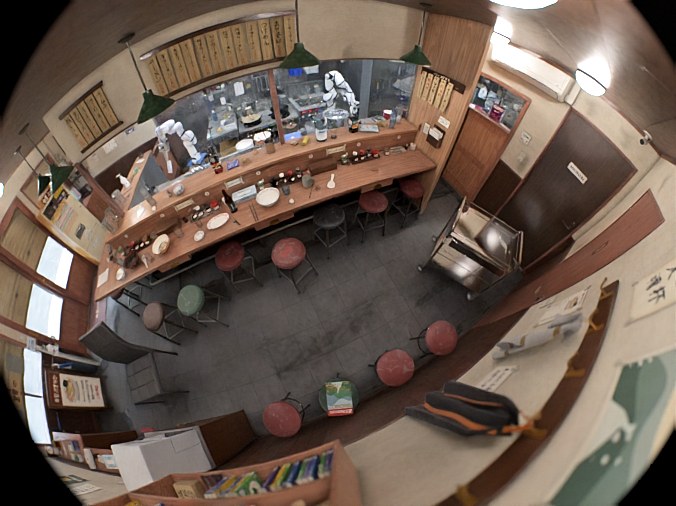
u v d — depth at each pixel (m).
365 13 1.021
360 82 3.027
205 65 0.895
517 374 0.547
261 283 2.124
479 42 0.945
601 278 0.533
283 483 0.343
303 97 3.110
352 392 1.299
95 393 0.904
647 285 0.208
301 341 1.882
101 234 1.991
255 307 2.028
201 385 1.520
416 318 2.043
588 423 0.138
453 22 0.990
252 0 0.632
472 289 2.012
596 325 0.347
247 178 1.682
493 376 0.664
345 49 1.265
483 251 1.600
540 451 0.175
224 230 1.544
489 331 1.362
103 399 0.967
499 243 1.655
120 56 0.450
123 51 0.441
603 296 0.410
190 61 0.809
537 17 0.253
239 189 1.727
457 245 1.678
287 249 1.785
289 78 2.858
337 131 1.952
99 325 0.793
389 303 2.124
